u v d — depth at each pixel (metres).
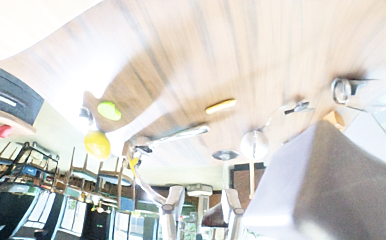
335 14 0.132
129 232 4.697
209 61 0.208
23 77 0.236
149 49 0.198
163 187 4.697
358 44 0.153
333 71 0.193
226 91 0.249
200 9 0.155
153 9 0.156
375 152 1.060
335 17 0.134
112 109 0.294
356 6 0.125
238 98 0.260
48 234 5.033
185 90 0.253
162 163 0.525
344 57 0.171
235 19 0.160
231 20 0.162
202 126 0.313
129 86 0.252
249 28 0.167
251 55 0.195
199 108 0.286
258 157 0.307
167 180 4.022
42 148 3.406
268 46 0.182
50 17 0.142
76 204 5.609
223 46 0.189
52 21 0.146
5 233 5.564
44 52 0.193
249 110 0.282
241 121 0.310
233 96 0.257
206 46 0.191
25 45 0.170
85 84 0.251
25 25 0.149
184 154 0.451
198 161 0.488
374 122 1.122
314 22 0.144
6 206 6.283
